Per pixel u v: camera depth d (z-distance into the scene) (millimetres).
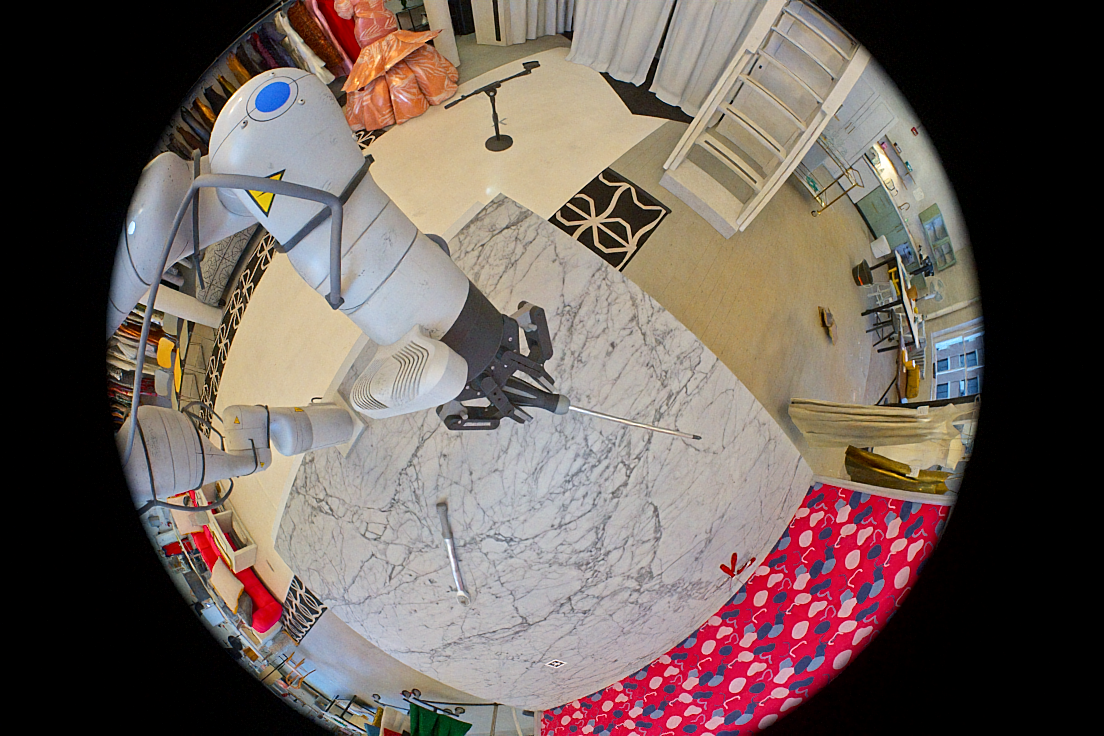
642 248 1456
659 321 568
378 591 448
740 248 1487
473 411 252
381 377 134
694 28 757
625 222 1474
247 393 1266
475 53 1885
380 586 453
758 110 1151
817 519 387
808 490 501
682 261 1452
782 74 618
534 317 240
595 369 551
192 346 1284
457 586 454
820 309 1436
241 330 1339
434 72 1325
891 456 774
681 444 531
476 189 1496
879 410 489
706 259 1461
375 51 864
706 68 1106
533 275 577
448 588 467
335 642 870
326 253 96
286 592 937
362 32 605
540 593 472
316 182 74
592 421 537
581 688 381
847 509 295
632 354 557
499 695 363
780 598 289
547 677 400
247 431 207
